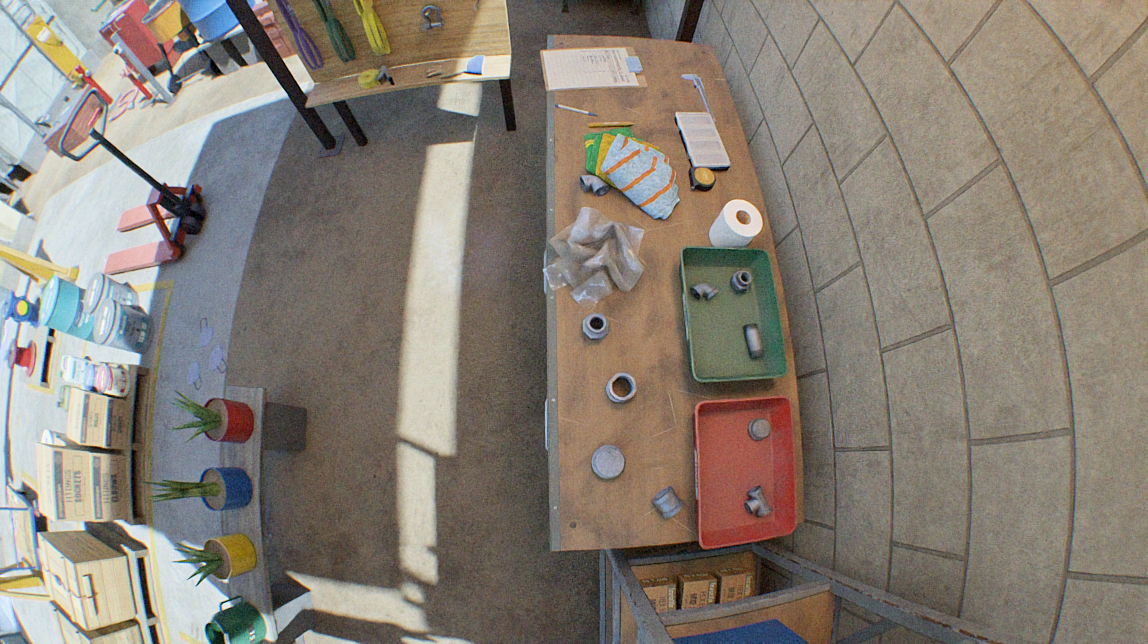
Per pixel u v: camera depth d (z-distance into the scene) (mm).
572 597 1482
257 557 1156
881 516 634
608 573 1337
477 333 1781
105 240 1959
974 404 435
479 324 1792
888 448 648
